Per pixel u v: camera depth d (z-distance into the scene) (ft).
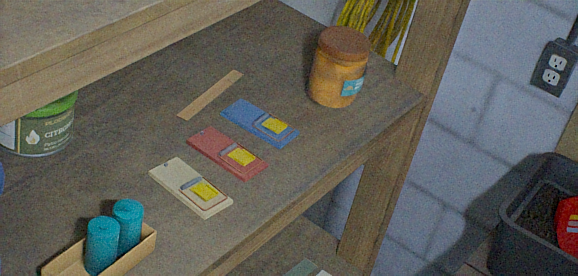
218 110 4.068
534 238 5.473
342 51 4.066
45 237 3.259
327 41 4.107
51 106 3.465
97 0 2.156
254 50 4.520
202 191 3.563
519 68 6.744
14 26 2.001
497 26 6.709
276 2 4.947
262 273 5.106
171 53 4.349
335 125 4.160
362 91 4.428
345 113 4.252
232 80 4.264
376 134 4.170
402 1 6.504
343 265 5.288
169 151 3.775
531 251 5.568
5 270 3.103
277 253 5.255
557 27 6.437
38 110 3.433
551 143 6.841
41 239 3.247
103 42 2.112
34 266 3.143
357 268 5.291
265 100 4.202
